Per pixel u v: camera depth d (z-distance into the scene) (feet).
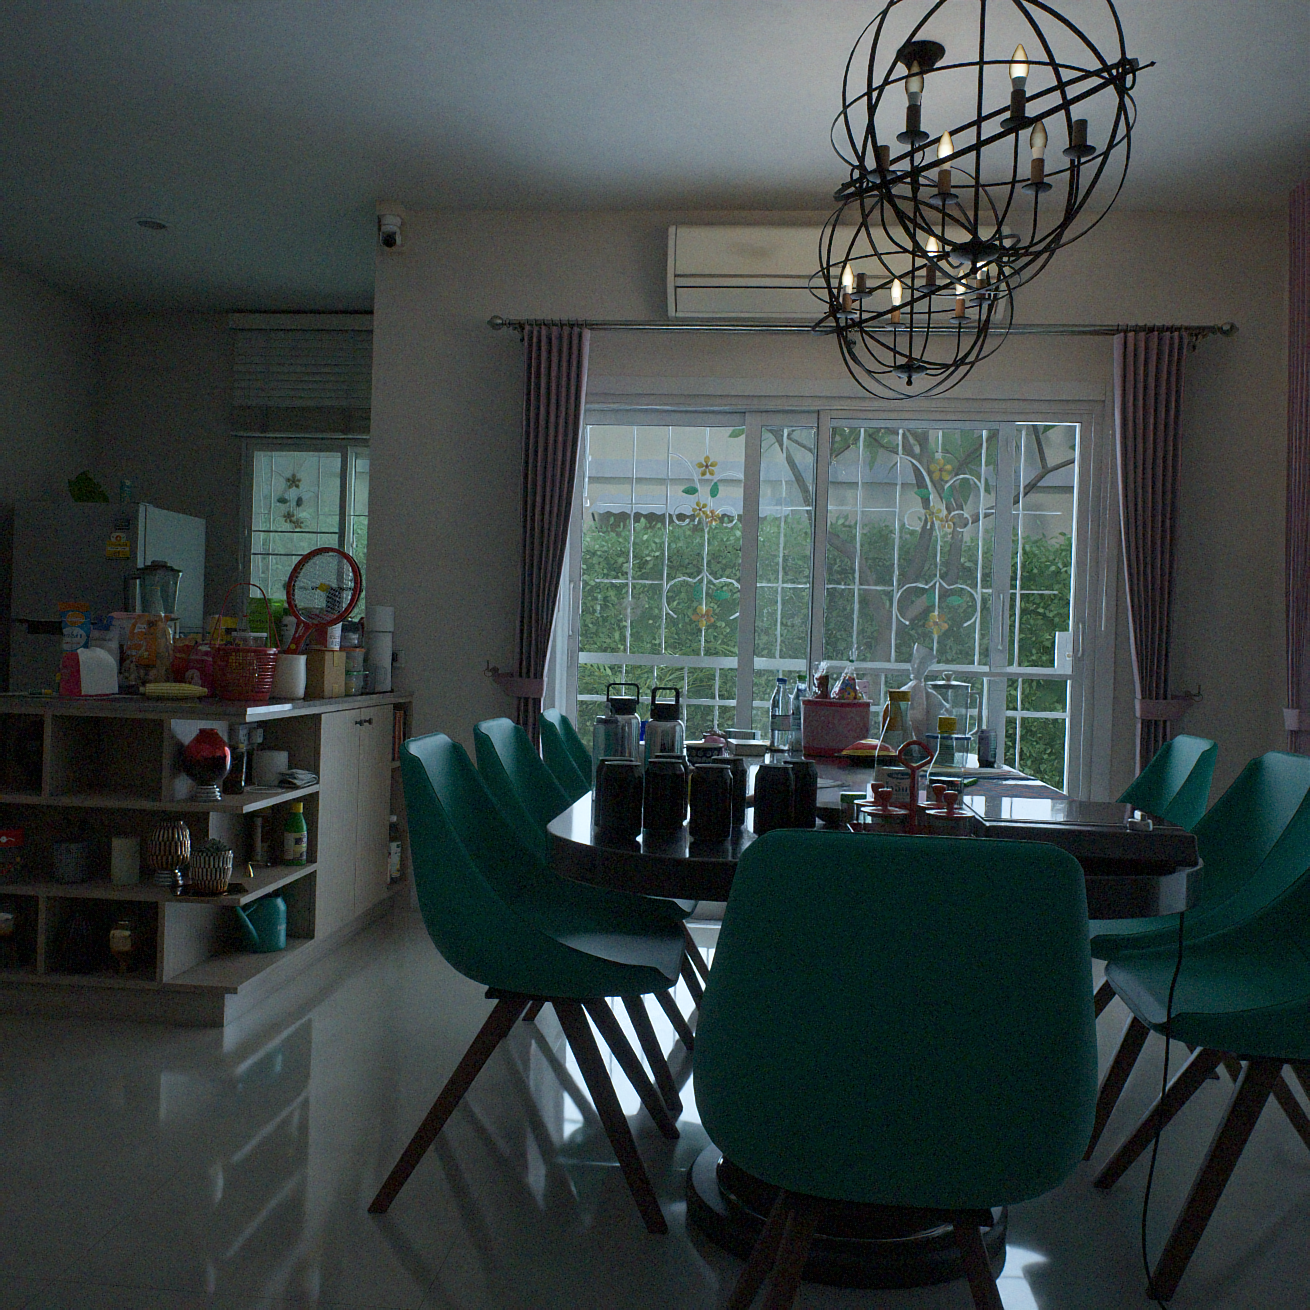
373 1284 6.600
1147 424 14.289
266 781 12.258
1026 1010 4.304
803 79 11.845
